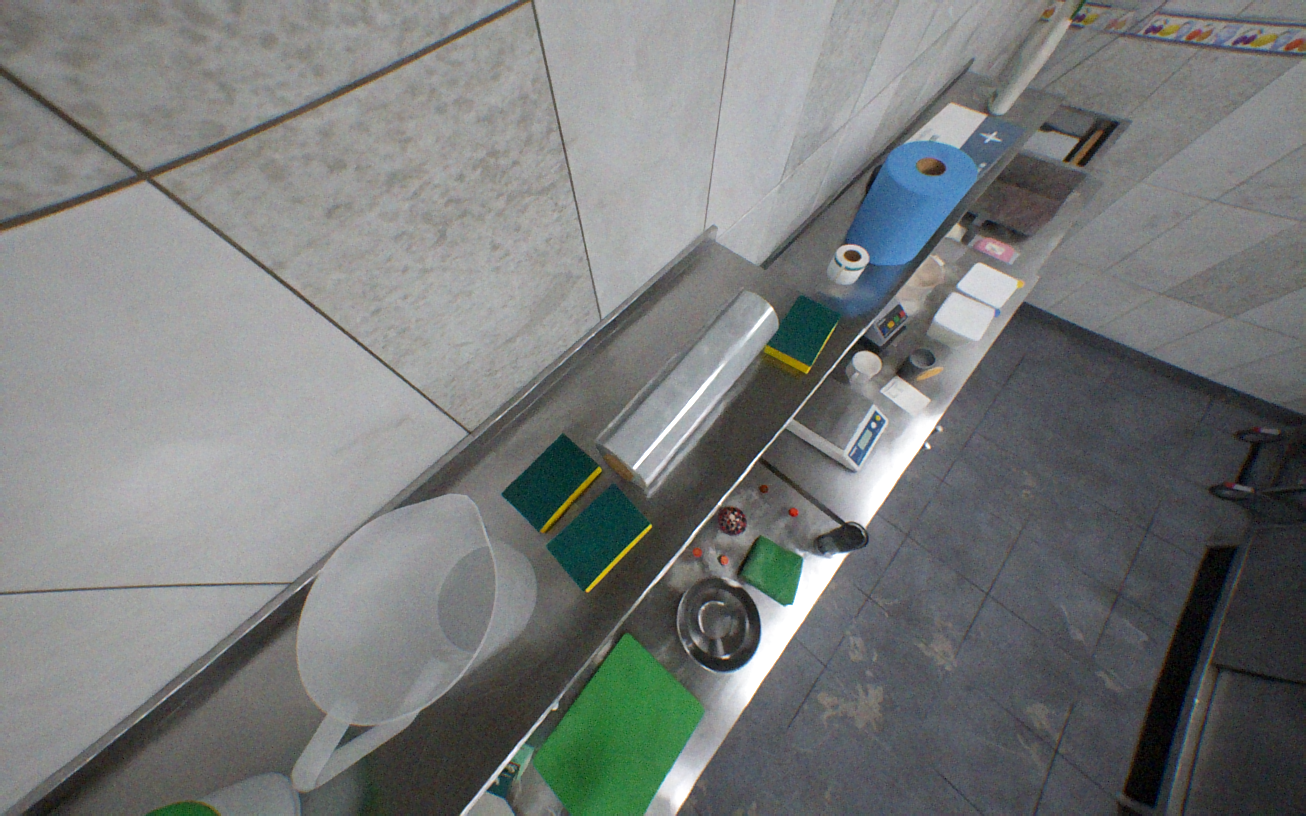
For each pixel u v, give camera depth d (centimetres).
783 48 52.9
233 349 27.4
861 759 171.8
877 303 98.1
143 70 19.0
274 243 25.5
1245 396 227.5
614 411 56.6
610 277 55.2
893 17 72.2
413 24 24.2
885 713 177.9
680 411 47.0
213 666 43.6
